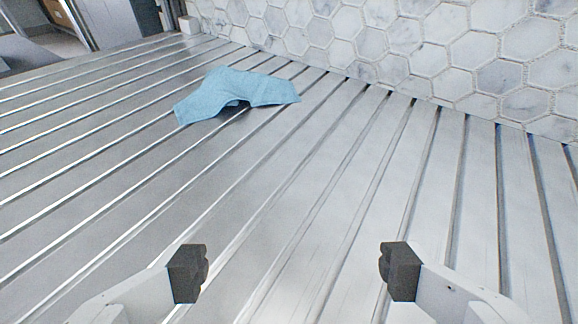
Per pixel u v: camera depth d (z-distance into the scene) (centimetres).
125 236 23.8
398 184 30.4
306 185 29.4
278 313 19.7
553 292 22.0
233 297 20.3
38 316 19.6
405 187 30.1
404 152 34.8
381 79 47.9
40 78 44.1
